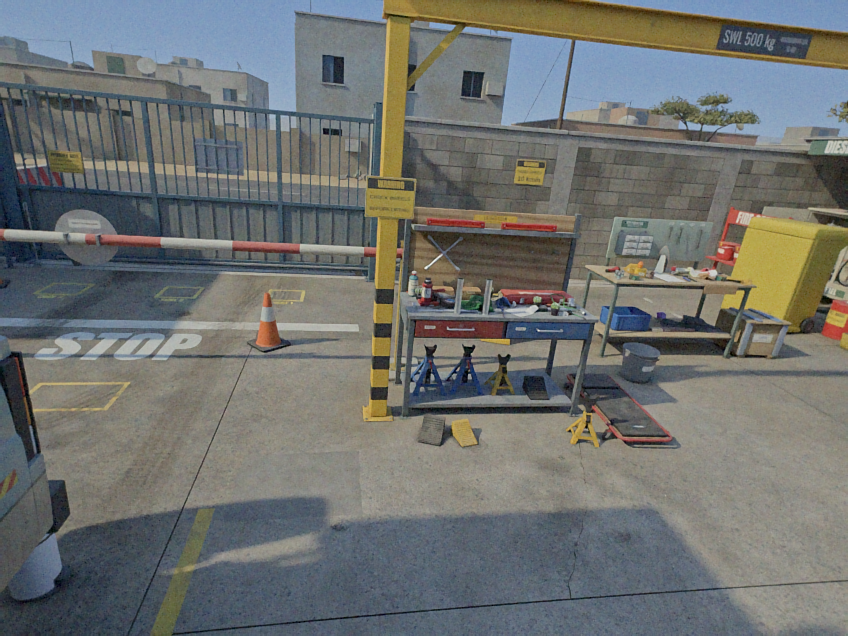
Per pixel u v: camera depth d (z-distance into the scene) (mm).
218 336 4581
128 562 2184
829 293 7376
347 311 5521
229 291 5862
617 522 2659
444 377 3908
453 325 3269
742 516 2794
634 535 2579
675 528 2655
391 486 2783
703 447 3437
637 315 4876
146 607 1992
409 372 3363
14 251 6257
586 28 2810
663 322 5249
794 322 5984
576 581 2271
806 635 2120
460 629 2001
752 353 5120
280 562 2239
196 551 2264
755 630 2119
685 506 2831
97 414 3238
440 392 3658
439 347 4747
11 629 1878
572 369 4506
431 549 2377
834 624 2185
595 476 3023
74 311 4887
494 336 3347
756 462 3318
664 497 2890
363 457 3015
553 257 3772
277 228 6570
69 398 3395
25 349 4037
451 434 3331
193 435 3097
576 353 4879
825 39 3045
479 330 3313
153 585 2086
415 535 2452
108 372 3778
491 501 2732
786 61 3046
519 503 2735
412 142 6676
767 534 2675
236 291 5883
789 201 7884
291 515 2515
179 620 1950
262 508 2546
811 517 2839
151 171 6075
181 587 2085
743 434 3652
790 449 3510
